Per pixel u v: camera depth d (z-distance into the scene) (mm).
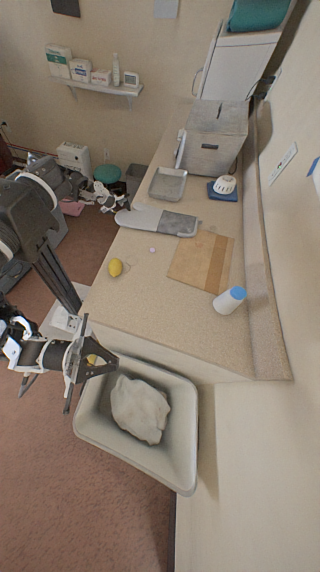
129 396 893
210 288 640
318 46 795
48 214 475
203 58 1501
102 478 1036
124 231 803
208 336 554
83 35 1620
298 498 386
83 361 370
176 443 831
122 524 973
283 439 422
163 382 1024
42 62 1828
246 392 553
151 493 1015
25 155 2631
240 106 1040
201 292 636
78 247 1918
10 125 2378
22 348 381
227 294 542
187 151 971
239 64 1136
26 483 1037
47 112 2113
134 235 790
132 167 2099
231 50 1112
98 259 1831
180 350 536
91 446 1092
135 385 915
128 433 947
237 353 531
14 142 2536
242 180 1021
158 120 1831
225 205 906
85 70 1626
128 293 631
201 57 1500
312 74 751
